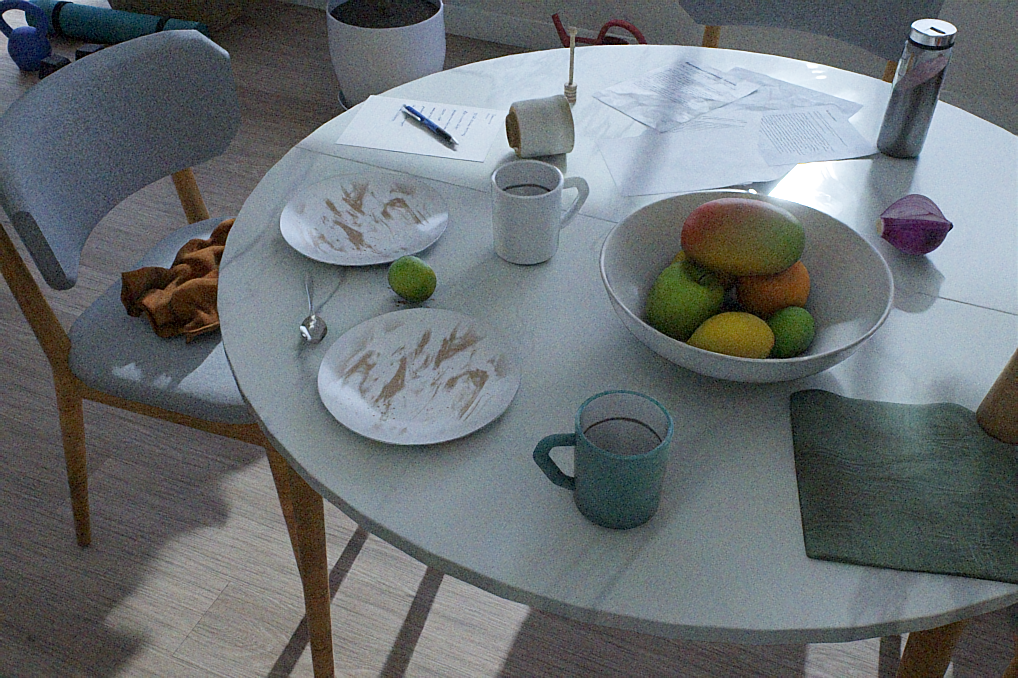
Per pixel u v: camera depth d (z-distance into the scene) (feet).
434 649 5.433
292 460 3.160
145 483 6.325
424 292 3.638
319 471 3.090
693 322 3.354
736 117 4.794
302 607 5.633
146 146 5.202
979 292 3.777
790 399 3.320
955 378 3.418
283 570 5.823
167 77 5.154
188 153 5.380
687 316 3.341
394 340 3.523
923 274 3.862
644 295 3.564
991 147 4.586
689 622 2.687
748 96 4.964
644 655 5.409
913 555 2.841
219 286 3.795
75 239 4.748
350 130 4.699
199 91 5.276
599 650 5.431
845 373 3.435
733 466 3.110
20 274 4.669
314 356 3.495
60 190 4.682
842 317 3.437
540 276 3.849
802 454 3.121
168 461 6.465
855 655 5.419
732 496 3.019
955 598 2.751
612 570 2.813
